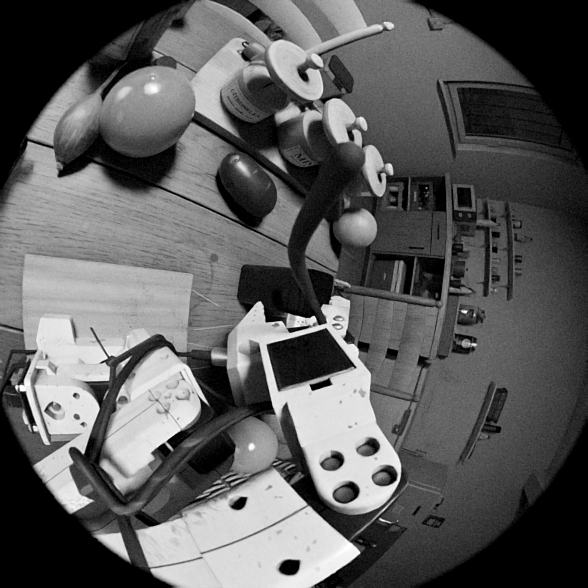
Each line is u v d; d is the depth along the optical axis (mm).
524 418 1271
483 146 1284
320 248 379
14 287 73
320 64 130
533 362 1373
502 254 1786
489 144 1188
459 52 520
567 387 973
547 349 1279
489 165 1415
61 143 68
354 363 70
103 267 135
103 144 114
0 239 54
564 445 700
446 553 1039
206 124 183
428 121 1302
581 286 1022
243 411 80
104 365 109
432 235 1853
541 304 1410
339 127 203
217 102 174
